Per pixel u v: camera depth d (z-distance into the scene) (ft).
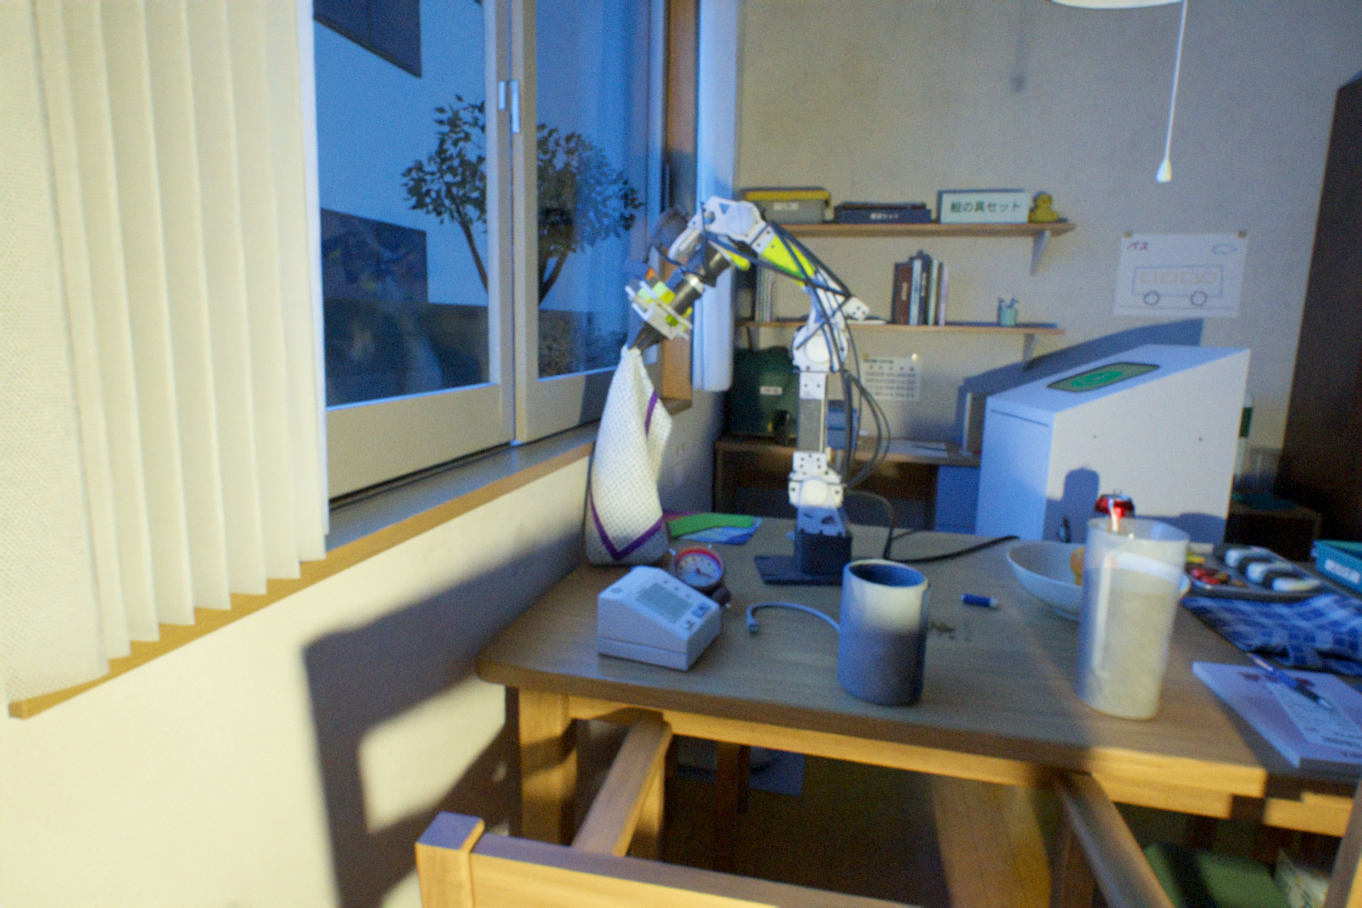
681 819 5.558
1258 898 2.973
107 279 1.175
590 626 3.329
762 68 8.632
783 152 8.714
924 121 8.313
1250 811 2.577
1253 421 7.992
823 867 5.100
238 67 1.447
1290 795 2.340
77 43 1.120
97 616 1.143
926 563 4.340
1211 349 5.859
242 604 1.890
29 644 1.070
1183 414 5.603
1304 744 2.430
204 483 1.376
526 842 1.297
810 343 3.830
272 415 1.532
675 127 6.492
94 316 1.186
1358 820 1.840
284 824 2.138
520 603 3.604
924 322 8.626
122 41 1.189
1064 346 8.317
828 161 8.612
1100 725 2.593
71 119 1.081
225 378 1.428
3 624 1.048
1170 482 5.686
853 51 8.378
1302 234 7.640
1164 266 7.968
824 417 4.006
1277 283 7.755
